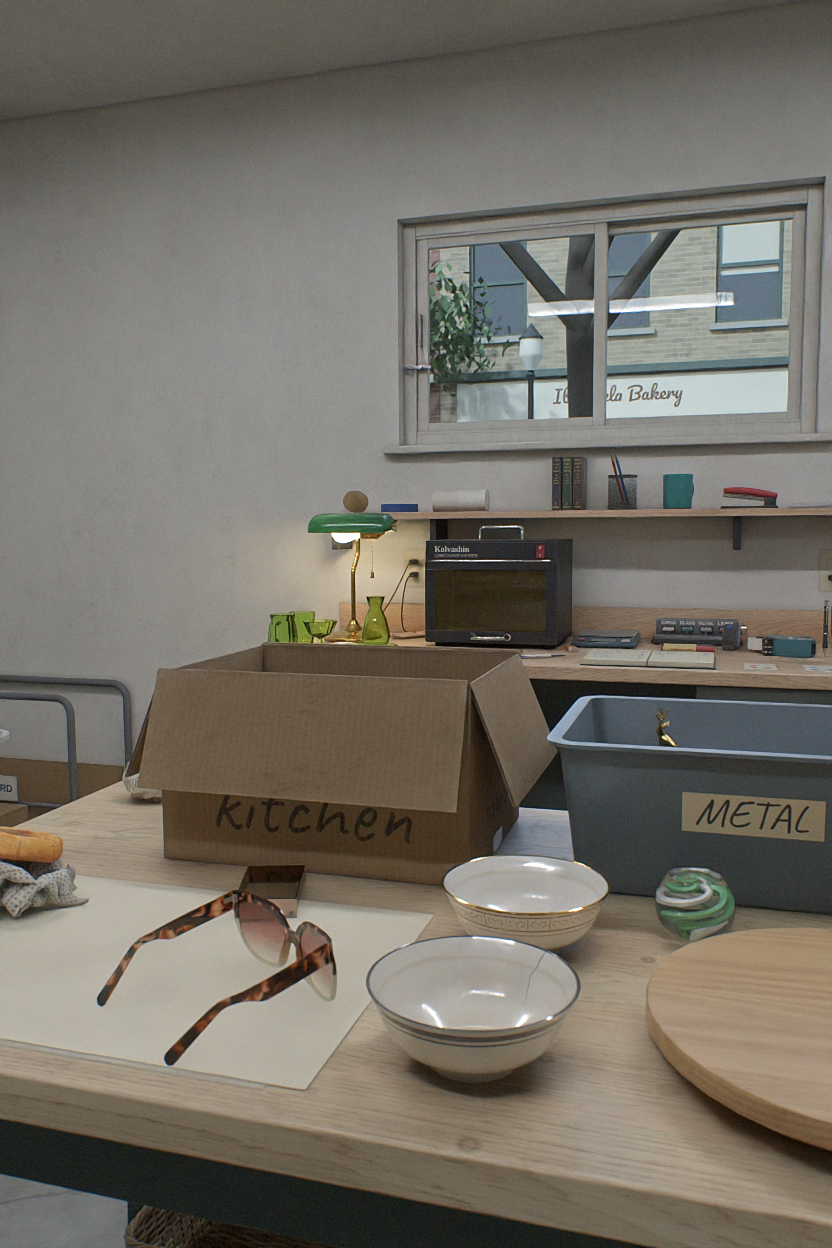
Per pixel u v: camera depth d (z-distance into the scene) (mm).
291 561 3218
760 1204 553
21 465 3480
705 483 2827
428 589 2722
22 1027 753
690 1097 657
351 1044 728
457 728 1005
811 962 769
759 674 2215
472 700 1029
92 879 1071
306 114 3065
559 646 2725
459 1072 652
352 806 1066
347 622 3162
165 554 3348
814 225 2734
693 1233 561
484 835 1096
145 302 3283
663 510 2720
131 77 3058
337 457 3139
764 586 2807
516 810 1271
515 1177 589
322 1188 696
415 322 3083
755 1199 557
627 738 1248
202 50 2889
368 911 977
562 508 2831
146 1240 1262
